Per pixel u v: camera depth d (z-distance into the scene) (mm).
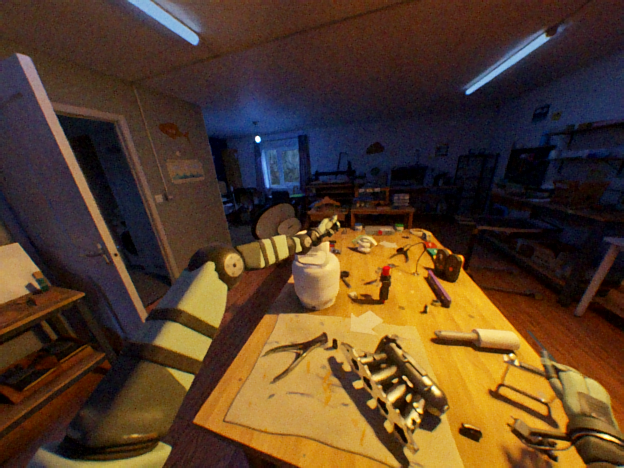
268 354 619
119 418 174
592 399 308
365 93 2746
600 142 2108
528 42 1721
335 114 3768
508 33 1576
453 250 3090
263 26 1329
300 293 786
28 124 955
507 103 3603
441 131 4244
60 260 1380
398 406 466
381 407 445
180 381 223
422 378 460
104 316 1506
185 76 1923
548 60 2084
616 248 1442
